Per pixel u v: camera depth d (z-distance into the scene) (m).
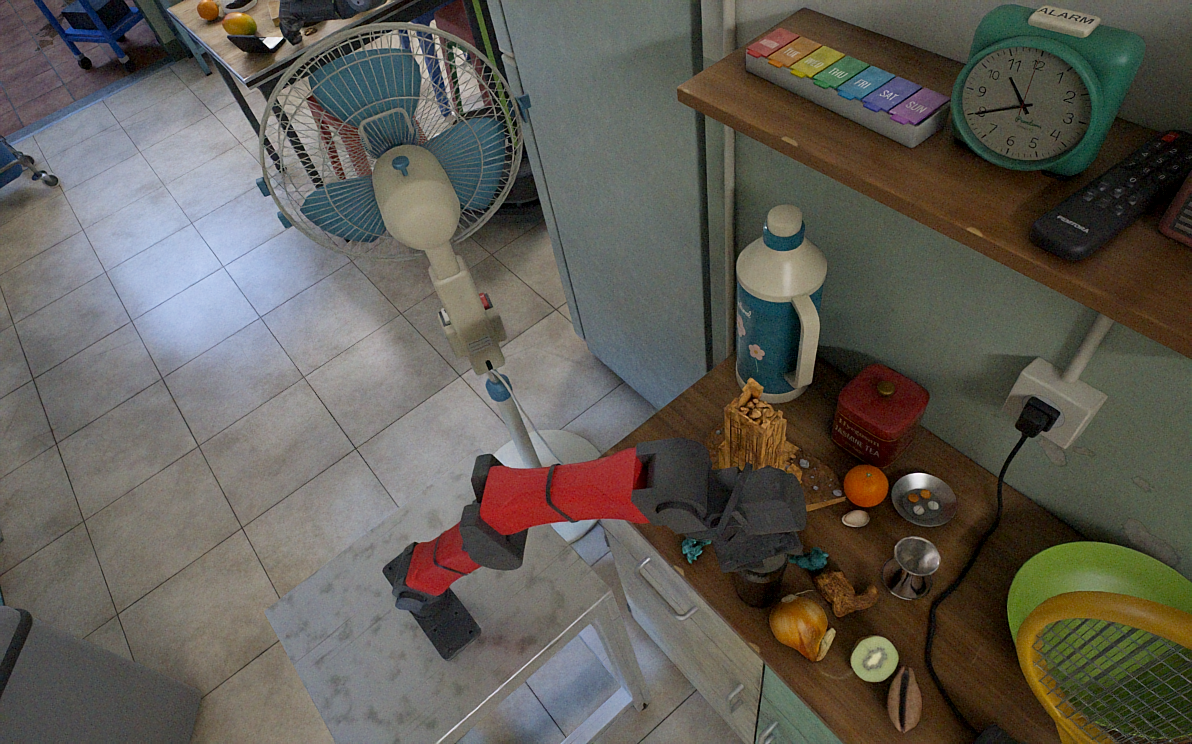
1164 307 0.527
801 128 0.719
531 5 1.361
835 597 0.986
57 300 3.037
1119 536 0.954
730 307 1.374
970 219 0.610
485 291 2.614
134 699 1.667
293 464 2.306
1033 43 0.549
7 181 3.453
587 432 2.179
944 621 0.968
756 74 0.782
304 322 2.687
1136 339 0.767
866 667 0.926
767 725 1.174
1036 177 0.625
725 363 1.280
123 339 2.814
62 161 3.727
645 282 1.686
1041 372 0.868
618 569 1.511
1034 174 0.627
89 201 3.452
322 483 2.242
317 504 2.200
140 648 2.021
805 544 1.063
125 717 1.635
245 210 3.179
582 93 1.404
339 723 1.081
